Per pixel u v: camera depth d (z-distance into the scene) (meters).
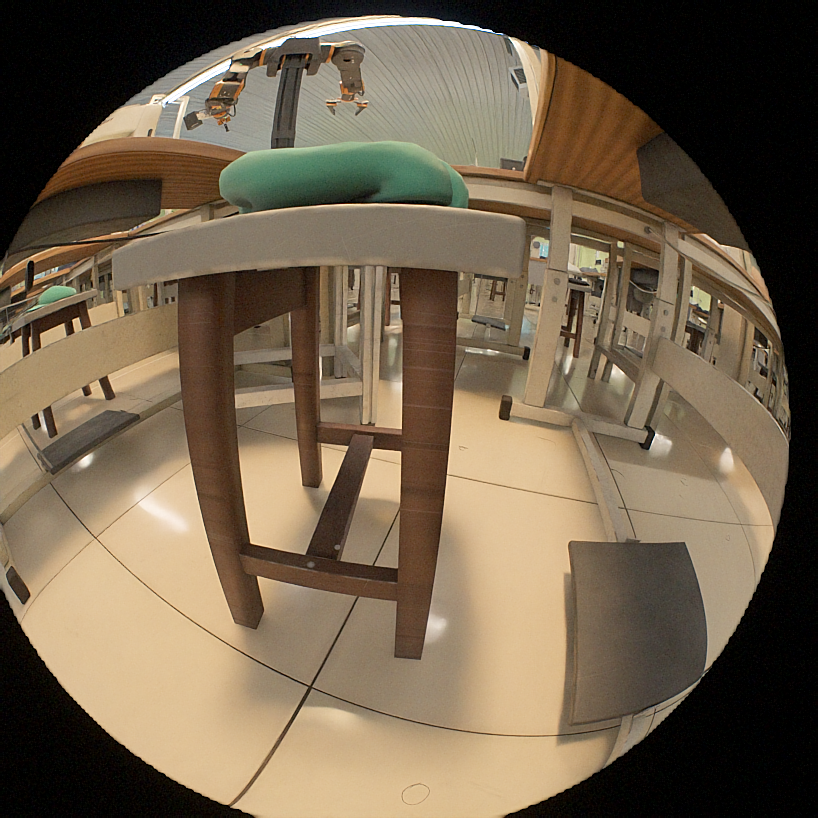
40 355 0.337
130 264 0.151
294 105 0.524
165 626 0.330
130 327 0.536
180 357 0.224
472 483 0.666
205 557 0.456
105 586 0.354
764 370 1.146
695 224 0.240
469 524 0.559
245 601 0.332
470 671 0.317
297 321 0.447
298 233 0.138
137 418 0.688
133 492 0.568
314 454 0.587
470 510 0.592
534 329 2.519
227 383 0.252
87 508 0.496
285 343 1.089
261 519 0.549
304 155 0.135
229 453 0.272
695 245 0.529
